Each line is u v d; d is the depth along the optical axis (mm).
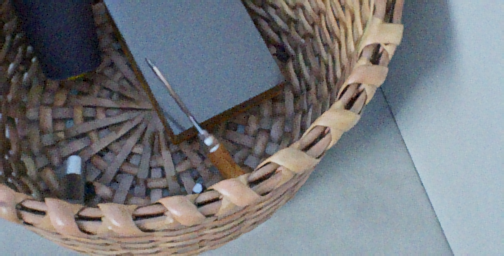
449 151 874
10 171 956
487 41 713
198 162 984
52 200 637
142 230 652
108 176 978
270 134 1006
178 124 947
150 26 971
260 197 649
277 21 1033
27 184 960
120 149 994
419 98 915
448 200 921
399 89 971
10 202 635
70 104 1014
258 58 976
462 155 843
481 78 746
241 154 994
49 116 1010
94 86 1026
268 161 666
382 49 696
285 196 823
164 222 635
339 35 917
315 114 975
